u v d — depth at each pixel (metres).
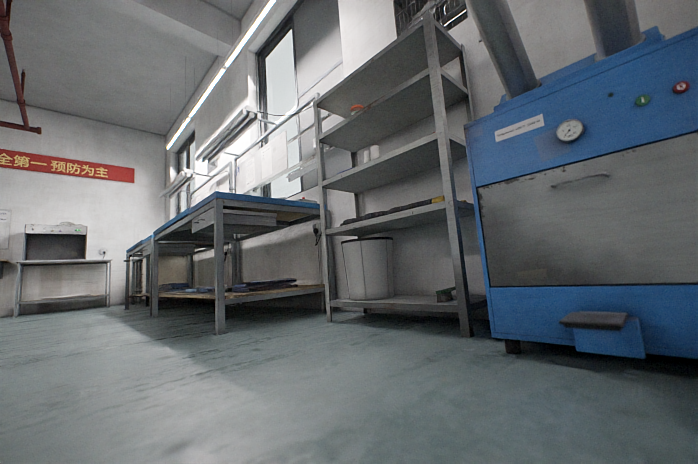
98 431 0.609
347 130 1.766
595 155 0.744
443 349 0.997
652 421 0.491
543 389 0.640
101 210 5.524
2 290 4.564
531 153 0.848
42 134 5.131
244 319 2.127
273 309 2.631
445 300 1.292
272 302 2.916
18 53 3.973
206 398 0.737
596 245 0.736
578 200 0.766
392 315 1.787
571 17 1.233
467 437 0.487
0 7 2.707
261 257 3.114
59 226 4.751
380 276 1.609
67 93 4.846
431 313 1.652
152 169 6.195
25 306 4.701
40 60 4.121
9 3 3.065
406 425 0.539
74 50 3.996
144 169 6.097
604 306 0.721
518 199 0.868
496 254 0.907
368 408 0.616
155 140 6.315
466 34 1.563
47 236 4.929
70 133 5.386
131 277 5.682
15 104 4.960
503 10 0.825
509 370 0.764
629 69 0.704
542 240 0.820
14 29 3.612
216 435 0.556
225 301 1.661
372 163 1.524
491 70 1.463
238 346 1.282
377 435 0.514
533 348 0.931
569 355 0.841
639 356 0.639
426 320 1.541
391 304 1.403
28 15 3.446
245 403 0.689
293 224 2.595
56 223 5.085
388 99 1.475
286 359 1.025
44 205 5.017
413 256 1.752
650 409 0.528
